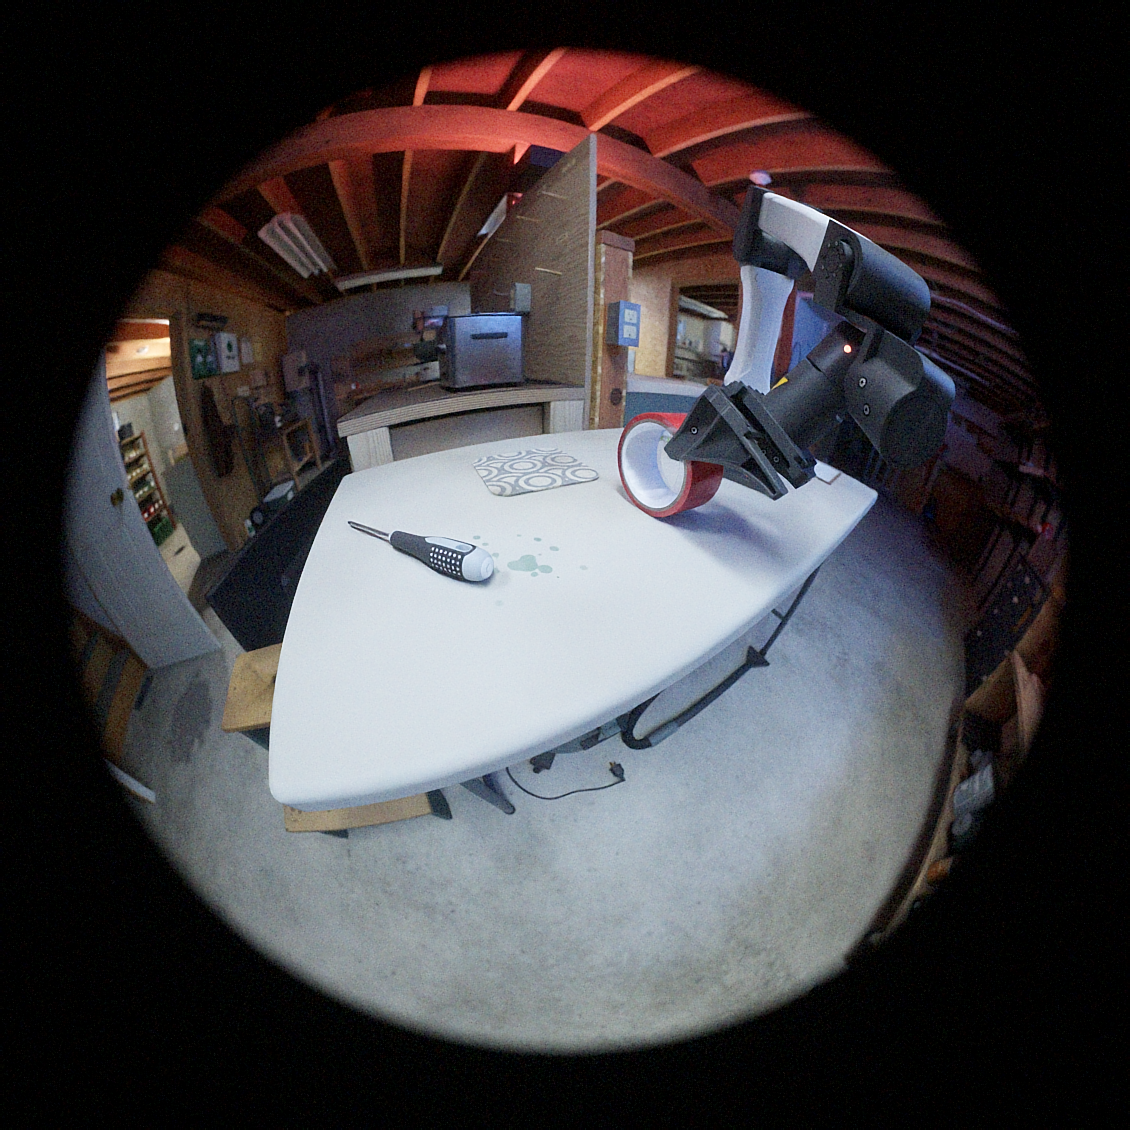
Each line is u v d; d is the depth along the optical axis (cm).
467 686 15.9
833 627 105.4
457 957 20.2
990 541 91.2
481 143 37.4
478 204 128.0
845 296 8.2
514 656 17.8
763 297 23.2
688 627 19.8
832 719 69.6
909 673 73.0
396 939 20.2
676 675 18.3
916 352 5.3
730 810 54.1
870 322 7.5
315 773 9.5
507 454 48.6
